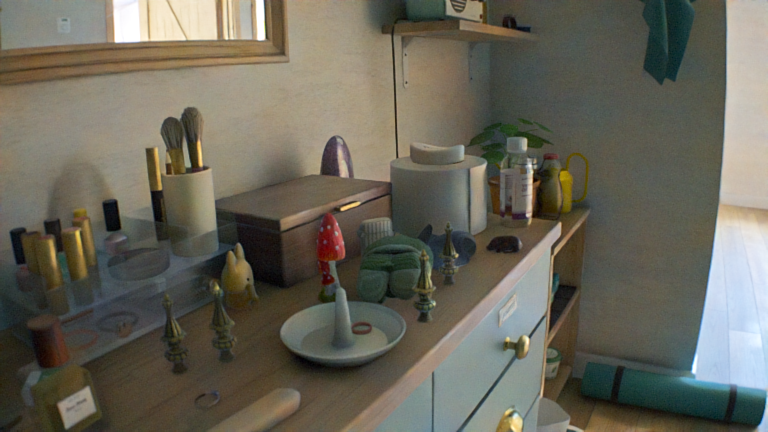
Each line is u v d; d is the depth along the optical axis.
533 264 0.758
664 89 1.480
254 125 0.887
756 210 3.779
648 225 1.597
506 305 0.706
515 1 1.654
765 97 3.645
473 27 1.143
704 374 1.734
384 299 0.593
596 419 1.573
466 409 0.628
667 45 1.342
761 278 2.506
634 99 1.535
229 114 0.837
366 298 0.570
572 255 1.708
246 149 0.878
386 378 0.448
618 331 1.719
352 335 0.500
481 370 0.657
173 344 0.450
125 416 0.388
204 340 0.519
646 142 1.546
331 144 0.934
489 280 0.651
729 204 3.975
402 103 1.292
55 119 0.588
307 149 1.011
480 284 0.640
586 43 1.571
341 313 0.488
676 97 1.467
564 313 1.555
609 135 1.601
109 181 0.666
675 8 1.321
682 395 1.499
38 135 0.571
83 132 0.625
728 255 2.877
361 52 1.126
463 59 1.568
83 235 0.495
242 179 0.877
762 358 1.771
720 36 1.354
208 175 0.599
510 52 1.705
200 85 0.780
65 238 0.452
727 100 3.820
